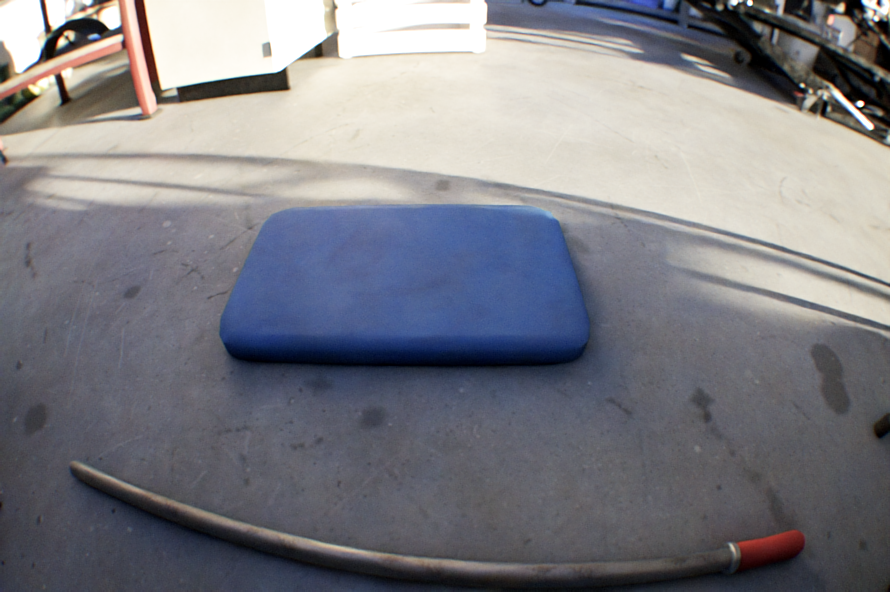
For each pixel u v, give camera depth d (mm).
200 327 530
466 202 726
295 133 937
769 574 297
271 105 1085
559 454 419
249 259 572
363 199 732
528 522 369
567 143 900
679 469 397
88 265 623
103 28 1017
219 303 561
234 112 1071
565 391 472
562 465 410
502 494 390
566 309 510
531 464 412
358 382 479
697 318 546
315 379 480
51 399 426
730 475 384
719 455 403
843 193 878
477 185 764
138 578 296
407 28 1603
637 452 415
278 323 492
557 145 890
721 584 302
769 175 883
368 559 323
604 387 474
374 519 371
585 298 572
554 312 507
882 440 374
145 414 431
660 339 522
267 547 326
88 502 341
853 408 420
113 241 669
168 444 408
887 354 479
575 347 480
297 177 791
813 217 762
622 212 718
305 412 450
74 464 350
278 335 479
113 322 530
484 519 373
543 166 821
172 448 405
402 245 592
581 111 1044
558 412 453
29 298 561
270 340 475
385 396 468
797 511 339
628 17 2523
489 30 1740
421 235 607
